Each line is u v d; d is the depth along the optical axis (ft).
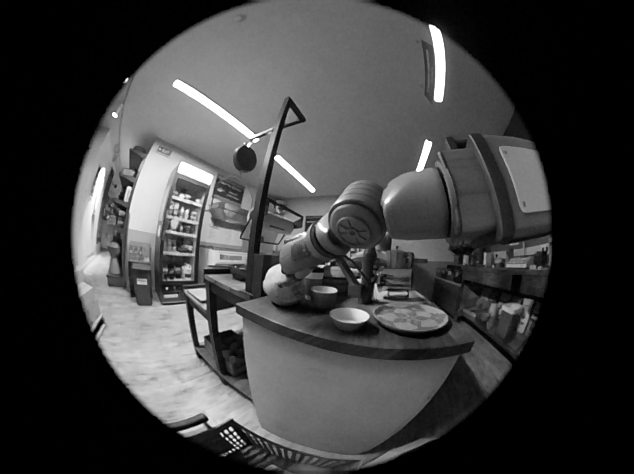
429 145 4.264
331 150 6.554
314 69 2.422
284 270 0.920
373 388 0.582
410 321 0.864
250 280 1.606
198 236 5.728
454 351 0.394
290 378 0.830
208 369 1.955
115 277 2.293
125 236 3.156
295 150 6.786
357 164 7.446
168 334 2.391
